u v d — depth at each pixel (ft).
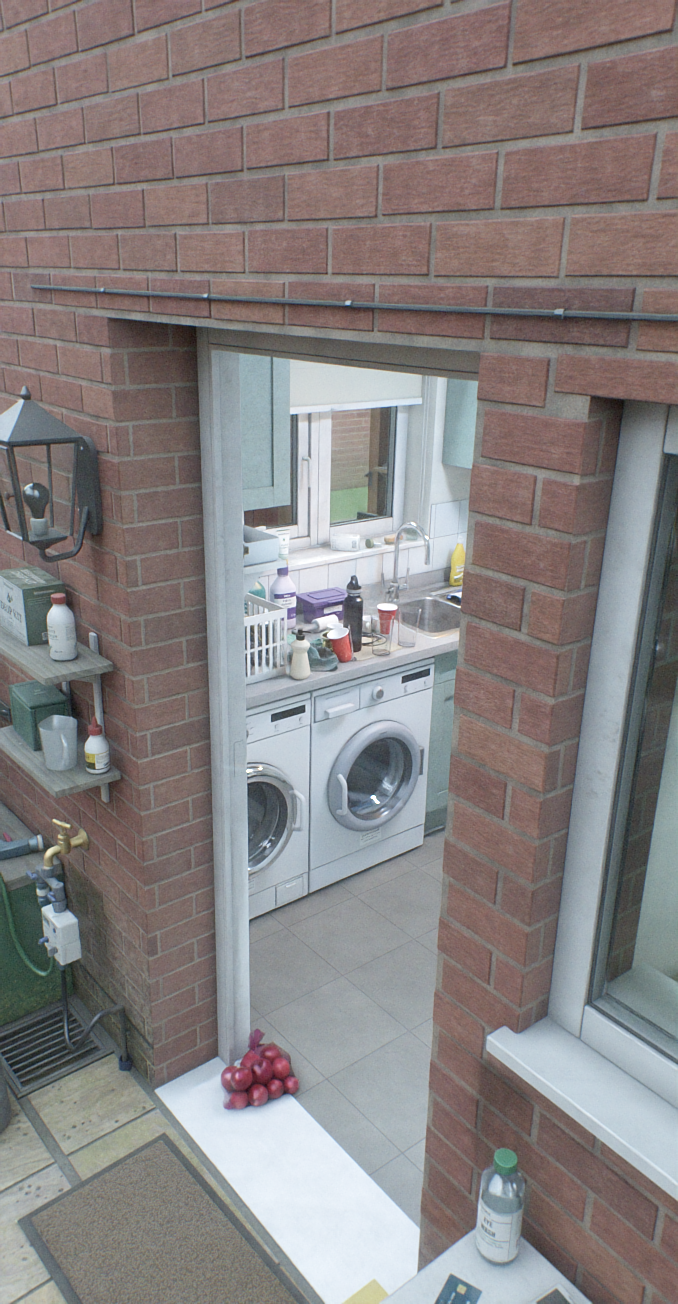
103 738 8.284
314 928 11.834
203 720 8.483
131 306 6.610
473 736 4.916
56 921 9.203
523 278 4.108
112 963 9.679
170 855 8.717
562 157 3.839
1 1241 8.025
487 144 4.108
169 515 7.668
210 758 8.661
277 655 11.165
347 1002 10.649
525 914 4.917
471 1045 5.489
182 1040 9.513
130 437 7.274
